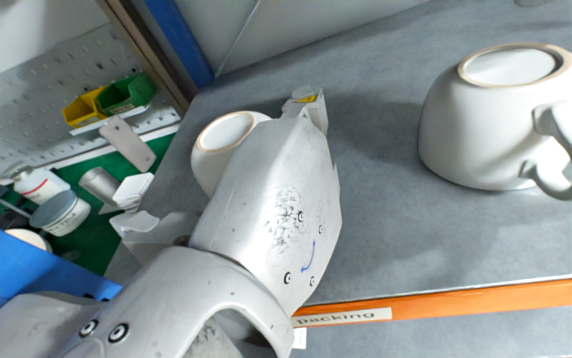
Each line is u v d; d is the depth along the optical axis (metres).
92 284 0.235
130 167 0.611
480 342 0.416
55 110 0.631
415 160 0.250
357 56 0.438
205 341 0.062
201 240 0.089
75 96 0.653
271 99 0.435
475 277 0.170
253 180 0.094
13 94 0.599
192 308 0.064
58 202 0.509
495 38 0.343
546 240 0.171
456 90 0.189
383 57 0.406
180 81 0.598
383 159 0.265
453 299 0.173
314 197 0.112
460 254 0.182
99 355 0.055
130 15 0.480
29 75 0.566
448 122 0.193
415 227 0.206
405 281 0.182
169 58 0.584
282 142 0.104
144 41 0.508
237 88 0.514
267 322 0.072
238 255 0.082
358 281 0.192
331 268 0.206
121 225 0.140
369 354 0.452
